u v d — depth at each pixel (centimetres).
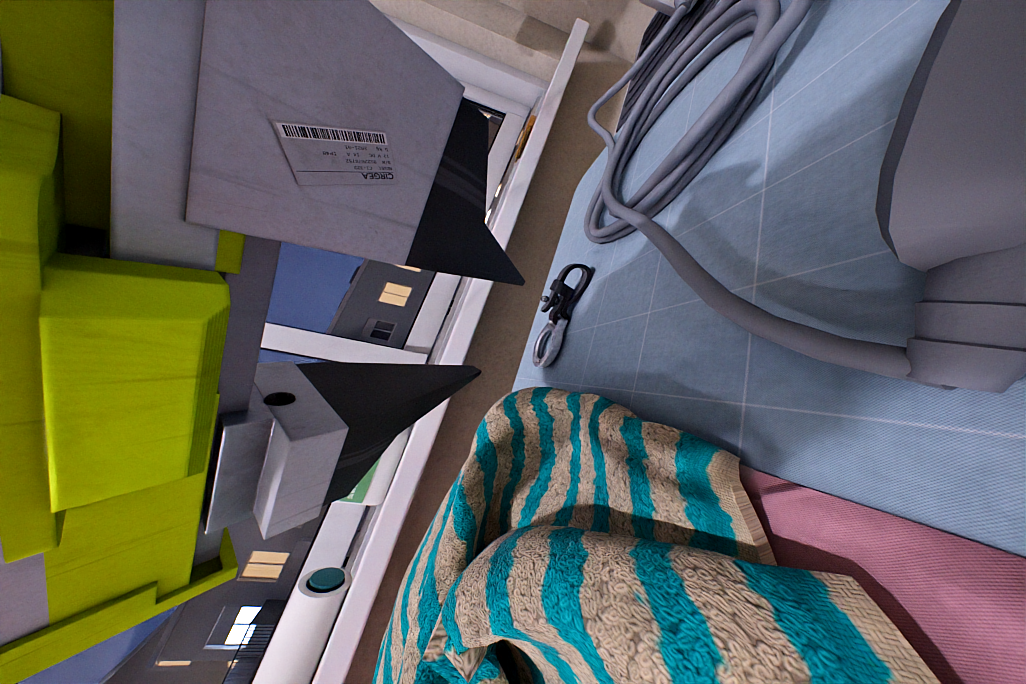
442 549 11.6
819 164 8.3
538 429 14.9
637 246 16.3
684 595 5.2
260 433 6.4
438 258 6.3
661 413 10.2
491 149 59.0
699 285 8.6
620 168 21.7
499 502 14.4
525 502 13.2
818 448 6.0
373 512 39.2
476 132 5.4
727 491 6.3
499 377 40.8
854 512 5.2
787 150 9.4
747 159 10.9
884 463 5.1
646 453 8.5
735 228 10.2
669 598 5.3
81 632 5.9
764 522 6.3
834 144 8.1
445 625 7.8
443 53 56.2
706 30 15.3
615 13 53.7
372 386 8.8
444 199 5.6
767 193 9.5
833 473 5.7
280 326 40.0
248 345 5.8
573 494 11.6
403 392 8.9
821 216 7.7
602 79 57.8
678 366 10.3
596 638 5.5
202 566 7.9
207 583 7.5
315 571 31.7
